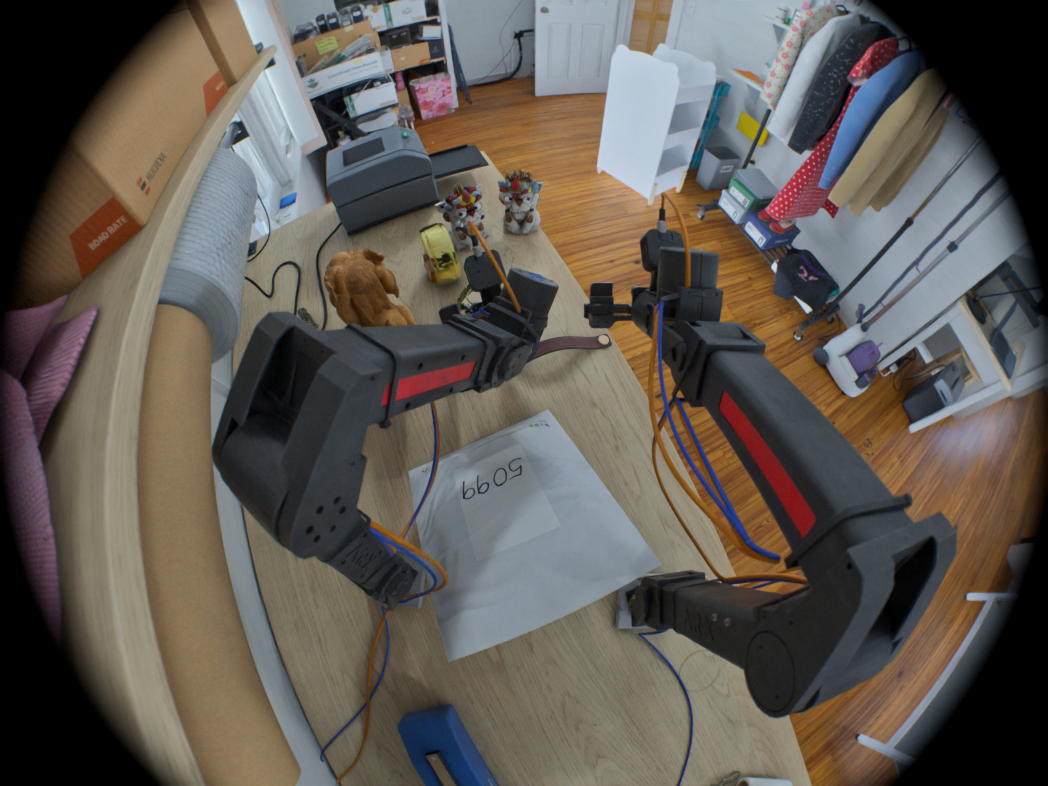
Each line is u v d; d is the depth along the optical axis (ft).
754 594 0.744
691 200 6.899
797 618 0.402
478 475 1.593
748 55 4.432
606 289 1.478
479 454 1.710
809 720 3.076
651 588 1.210
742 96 5.266
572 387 2.021
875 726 2.760
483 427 1.939
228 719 0.445
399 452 1.890
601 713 1.363
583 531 1.253
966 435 4.652
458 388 1.029
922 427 4.444
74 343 0.309
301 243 2.559
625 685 1.419
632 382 2.029
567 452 1.637
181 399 0.771
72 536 0.223
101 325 0.355
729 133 6.230
